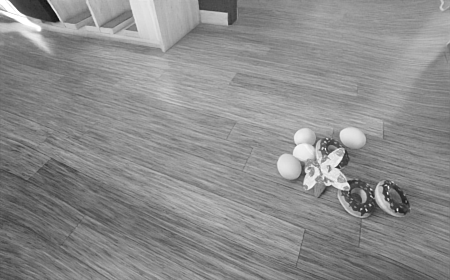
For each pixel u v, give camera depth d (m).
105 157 0.759
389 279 0.491
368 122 0.809
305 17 1.450
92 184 0.691
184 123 0.850
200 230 0.586
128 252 0.556
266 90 0.958
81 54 1.266
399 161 0.693
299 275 0.506
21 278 0.531
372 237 0.550
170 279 0.513
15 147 0.810
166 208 0.630
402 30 1.284
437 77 0.968
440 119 0.803
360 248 0.535
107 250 0.560
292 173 0.630
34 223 0.613
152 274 0.521
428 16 1.359
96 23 1.267
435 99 0.876
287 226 0.582
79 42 1.379
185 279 0.513
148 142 0.795
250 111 0.877
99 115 0.903
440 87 0.922
